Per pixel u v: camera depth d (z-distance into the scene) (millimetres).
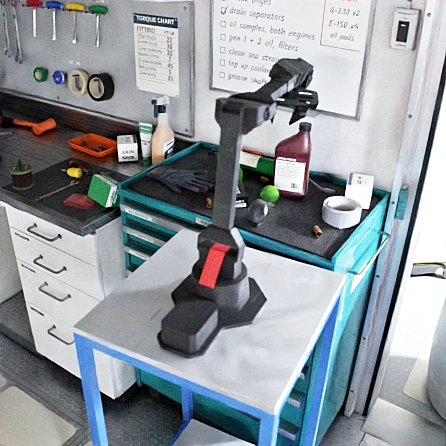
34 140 2271
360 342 1926
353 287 1587
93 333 1093
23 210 1787
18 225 1937
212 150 1877
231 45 1763
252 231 1470
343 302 1538
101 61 2140
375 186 1690
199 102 1950
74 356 2117
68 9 2050
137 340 1078
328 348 1384
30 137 2302
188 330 1028
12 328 2440
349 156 1698
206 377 994
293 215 1553
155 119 2083
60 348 2159
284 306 1181
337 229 1487
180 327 1035
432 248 2892
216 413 1923
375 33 1487
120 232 1802
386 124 1583
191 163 1867
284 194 1649
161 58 1939
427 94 1473
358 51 1530
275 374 1003
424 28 1361
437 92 1447
